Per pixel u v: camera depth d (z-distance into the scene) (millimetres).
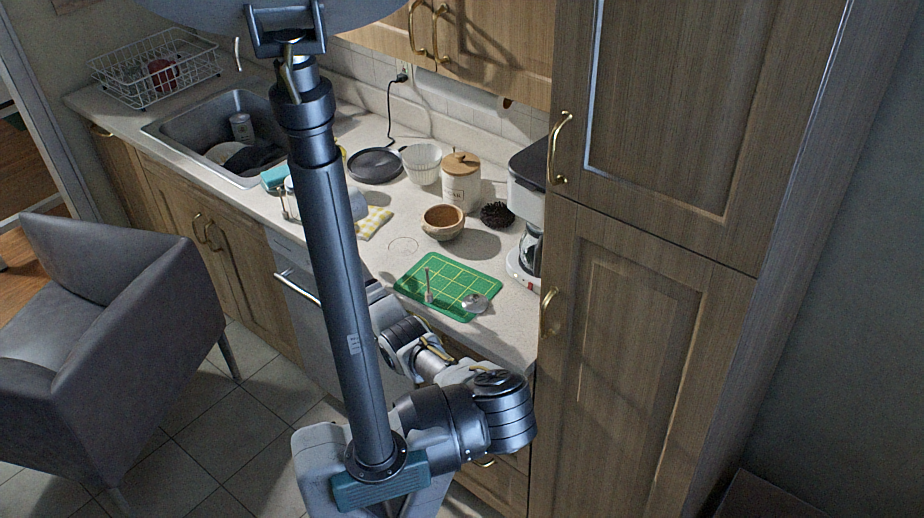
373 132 2399
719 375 1264
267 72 2768
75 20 2607
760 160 989
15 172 3961
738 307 1154
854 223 1586
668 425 1441
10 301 3161
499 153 2188
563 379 1590
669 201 1133
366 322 802
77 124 2769
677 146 1067
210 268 2735
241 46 2832
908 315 1619
